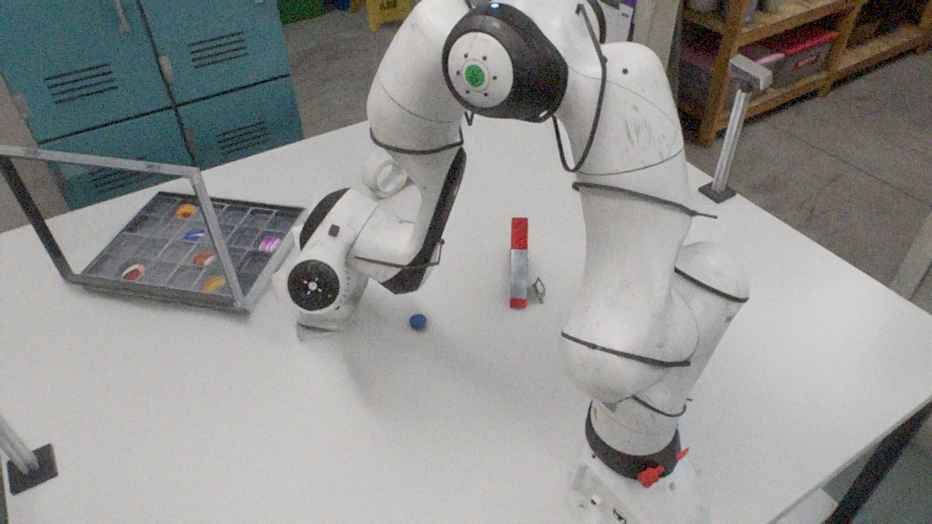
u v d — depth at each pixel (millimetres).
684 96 3243
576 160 668
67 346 1169
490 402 1074
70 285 1285
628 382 671
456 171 809
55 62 1409
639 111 613
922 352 1146
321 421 1049
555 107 619
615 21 2309
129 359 1146
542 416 1053
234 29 1578
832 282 1277
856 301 1239
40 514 936
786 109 3422
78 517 932
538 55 589
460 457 999
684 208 650
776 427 1035
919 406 1077
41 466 979
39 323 1211
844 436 1022
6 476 981
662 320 673
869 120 3334
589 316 686
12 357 1151
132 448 1015
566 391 1089
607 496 889
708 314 719
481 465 989
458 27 601
